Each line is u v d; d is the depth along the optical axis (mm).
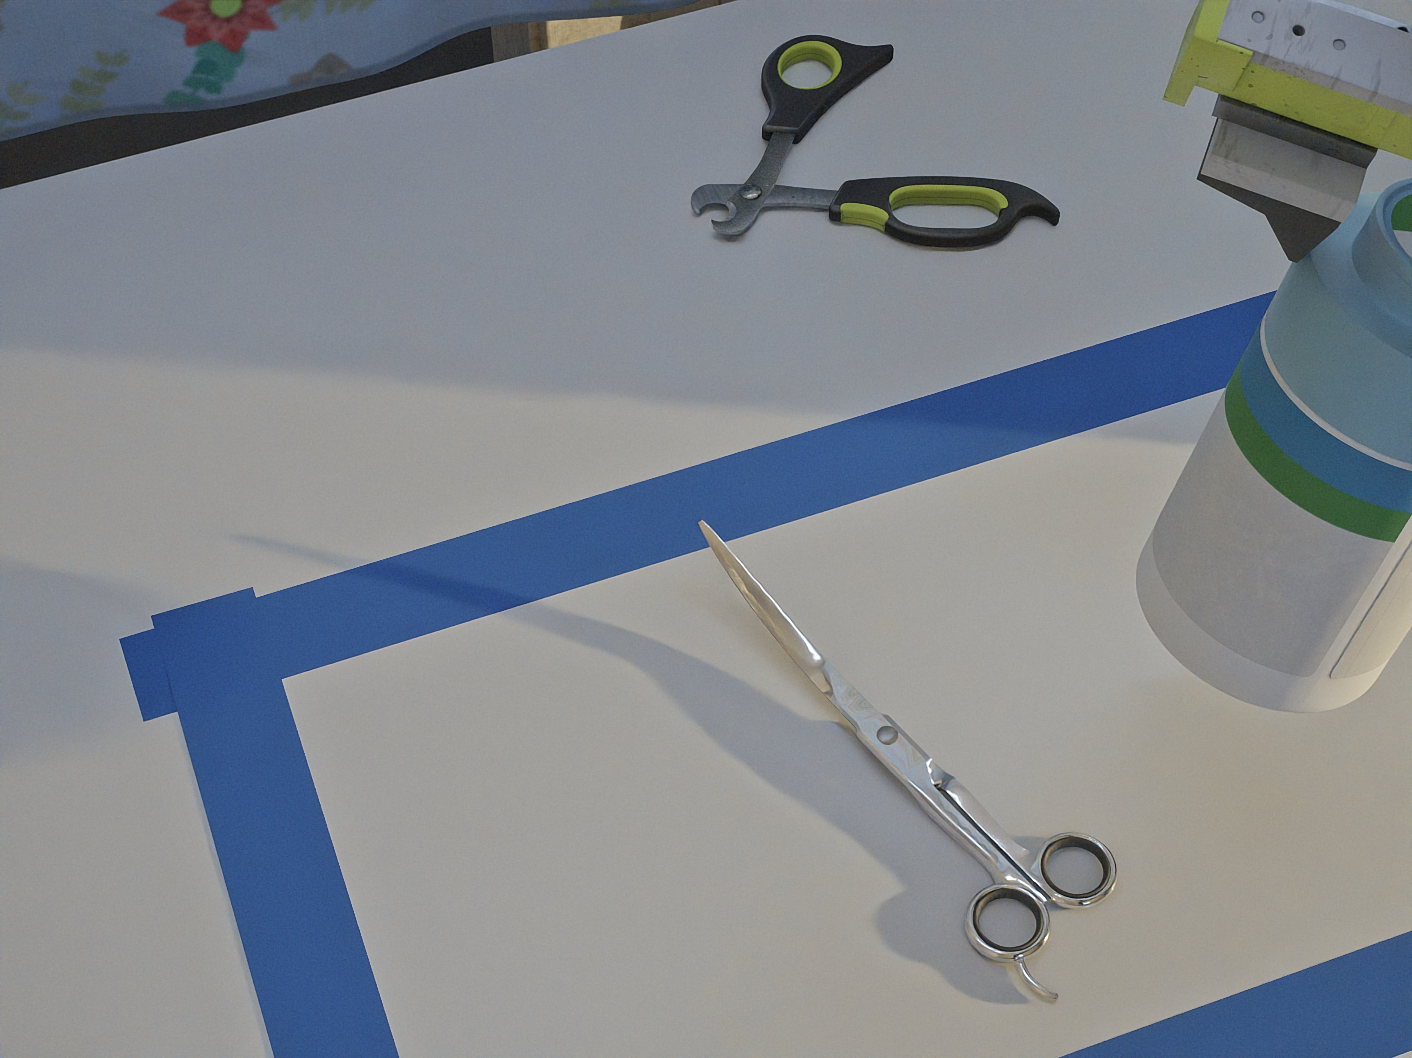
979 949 791
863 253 972
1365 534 709
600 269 968
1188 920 801
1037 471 908
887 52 1028
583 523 895
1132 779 832
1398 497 699
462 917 802
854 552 887
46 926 801
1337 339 683
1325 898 805
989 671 857
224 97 1017
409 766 836
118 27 984
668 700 851
